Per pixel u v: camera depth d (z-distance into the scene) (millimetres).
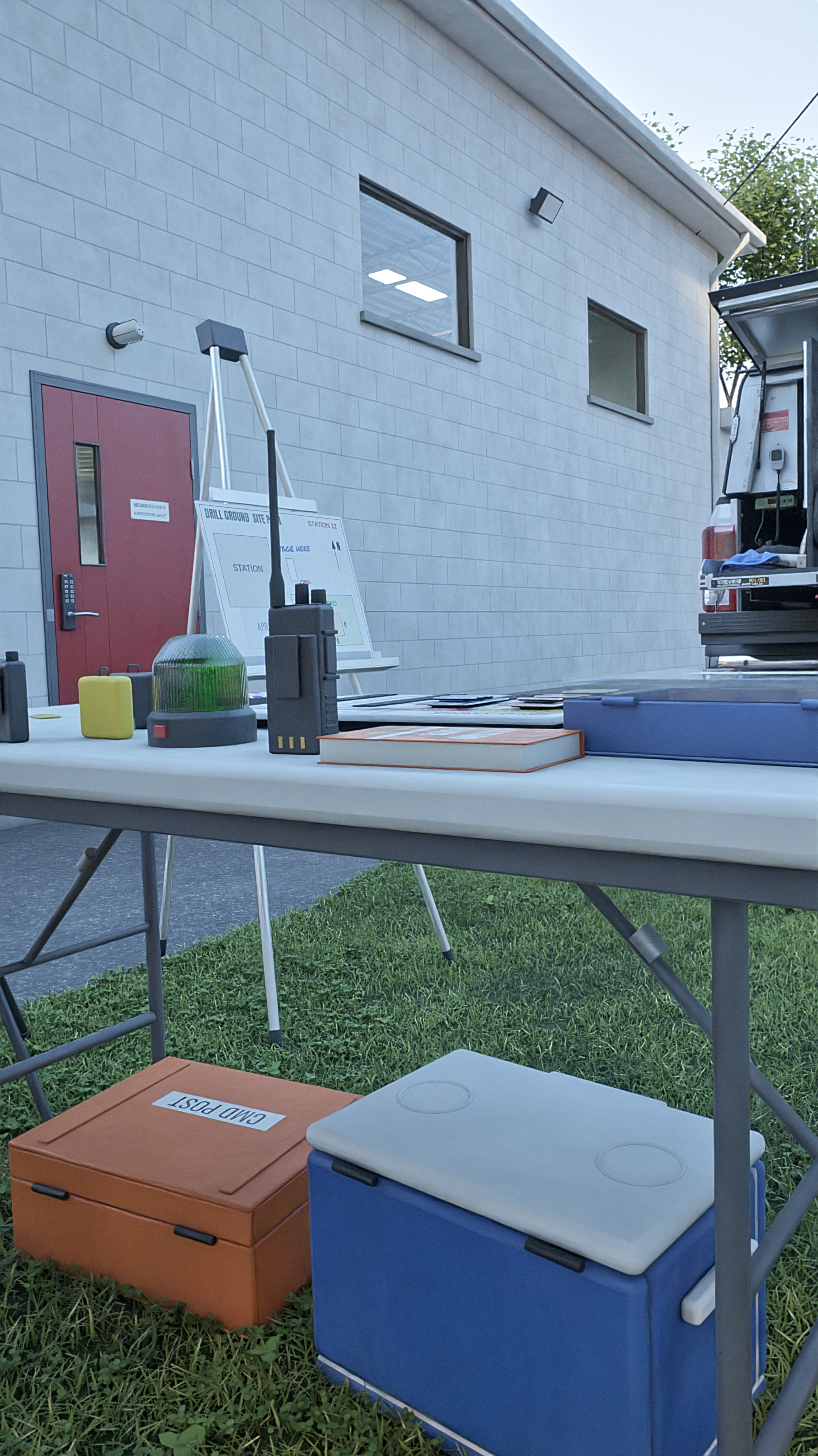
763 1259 804
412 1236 1105
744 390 4861
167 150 5742
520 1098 1251
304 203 6647
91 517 18494
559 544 9486
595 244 9959
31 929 3214
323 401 6829
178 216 5814
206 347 2539
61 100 5195
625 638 10668
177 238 5811
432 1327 1097
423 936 3001
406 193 7518
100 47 5375
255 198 6294
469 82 8154
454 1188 1065
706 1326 1042
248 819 933
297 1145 1429
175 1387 1212
